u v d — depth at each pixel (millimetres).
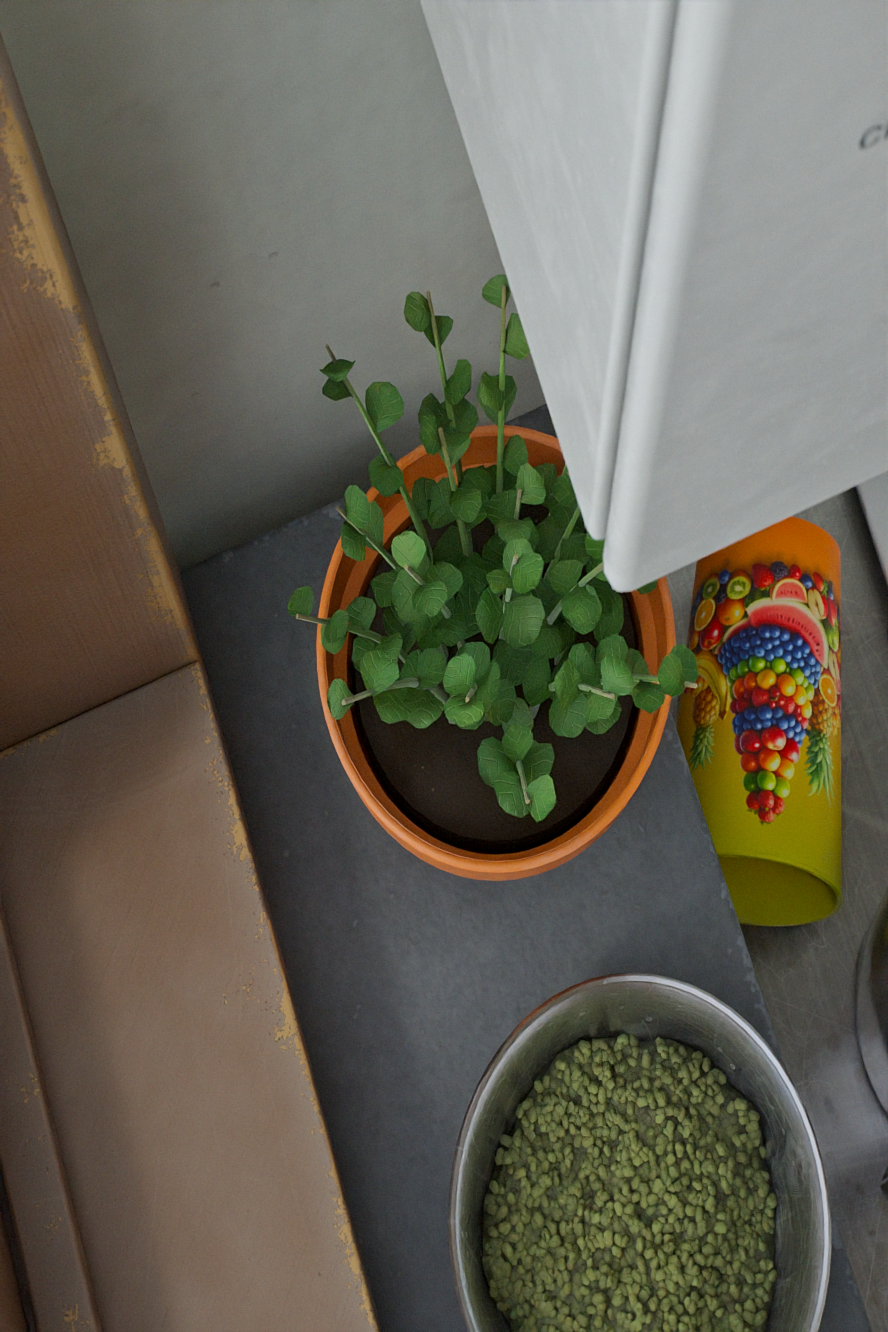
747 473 411
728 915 752
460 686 586
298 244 694
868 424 417
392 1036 744
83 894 710
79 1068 697
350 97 637
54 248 487
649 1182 699
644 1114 704
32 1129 681
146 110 600
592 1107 710
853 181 323
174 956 705
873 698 950
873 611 960
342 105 638
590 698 597
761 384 376
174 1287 680
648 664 689
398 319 766
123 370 714
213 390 752
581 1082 709
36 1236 674
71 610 654
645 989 695
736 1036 693
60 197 617
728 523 431
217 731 724
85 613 660
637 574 433
